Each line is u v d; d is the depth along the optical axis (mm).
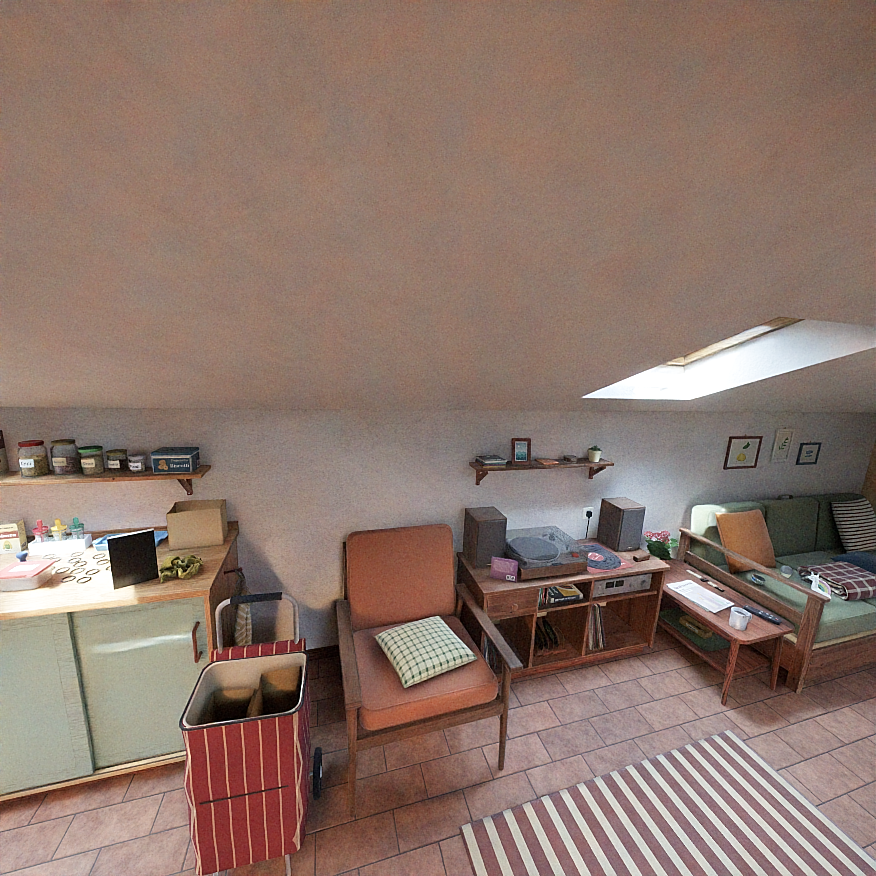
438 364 1449
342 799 1592
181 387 1538
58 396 1559
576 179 615
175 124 489
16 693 1419
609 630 2553
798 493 3295
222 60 422
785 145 575
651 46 434
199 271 795
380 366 1433
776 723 2028
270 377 1482
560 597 2219
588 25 411
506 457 2414
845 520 3051
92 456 1697
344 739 1841
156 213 633
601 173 607
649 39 427
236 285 853
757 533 2714
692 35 426
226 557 1775
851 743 1938
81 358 1197
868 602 2405
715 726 1995
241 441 1958
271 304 943
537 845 1464
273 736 1205
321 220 672
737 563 2647
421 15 393
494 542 2176
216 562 1702
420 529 2151
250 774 1206
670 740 1909
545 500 2564
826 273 954
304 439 2044
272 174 572
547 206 671
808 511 3074
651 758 1812
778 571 2712
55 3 367
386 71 443
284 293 897
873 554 3049
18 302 868
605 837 1498
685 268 894
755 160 599
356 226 691
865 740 1955
